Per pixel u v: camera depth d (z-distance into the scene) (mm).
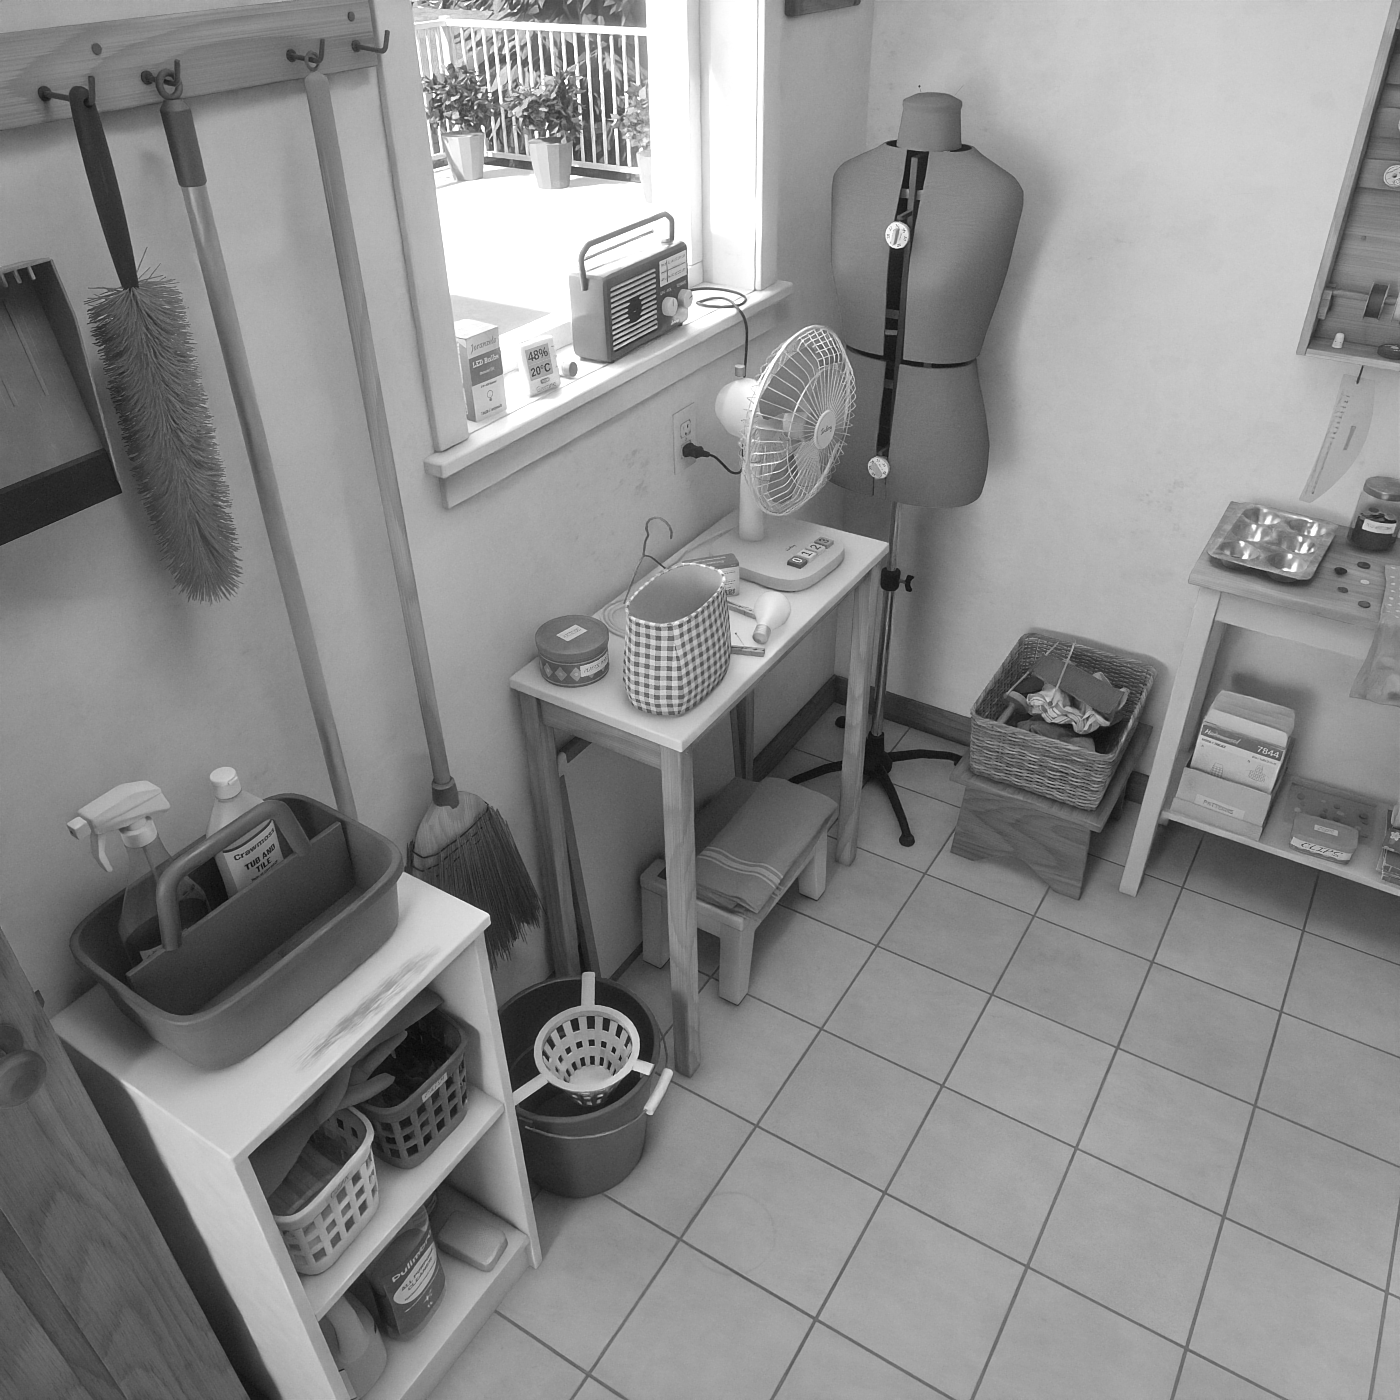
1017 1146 2037
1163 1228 1908
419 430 1522
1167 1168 1997
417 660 1571
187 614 1298
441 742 1659
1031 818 2479
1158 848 2657
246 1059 1239
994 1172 1996
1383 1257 1859
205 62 1101
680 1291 1834
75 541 1157
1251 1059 2179
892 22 2207
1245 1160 2007
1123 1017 2265
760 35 1904
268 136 1204
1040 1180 1983
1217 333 2178
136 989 1208
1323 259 1951
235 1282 1428
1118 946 2415
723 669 1780
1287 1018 2256
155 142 1103
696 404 2095
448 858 1735
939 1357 1745
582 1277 1854
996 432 2515
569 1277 1854
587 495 1891
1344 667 2365
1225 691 2354
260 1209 1222
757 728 2775
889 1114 2094
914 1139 2053
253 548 1349
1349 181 1876
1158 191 2110
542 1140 1842
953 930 2458
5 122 967
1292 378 2147
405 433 1502
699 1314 1803
